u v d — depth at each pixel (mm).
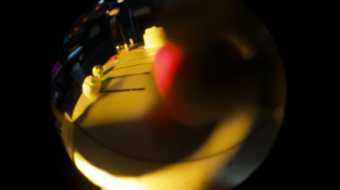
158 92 100
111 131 64
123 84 118
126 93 103
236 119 62
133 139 61
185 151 52
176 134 64
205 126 66
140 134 65
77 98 1305
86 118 71
